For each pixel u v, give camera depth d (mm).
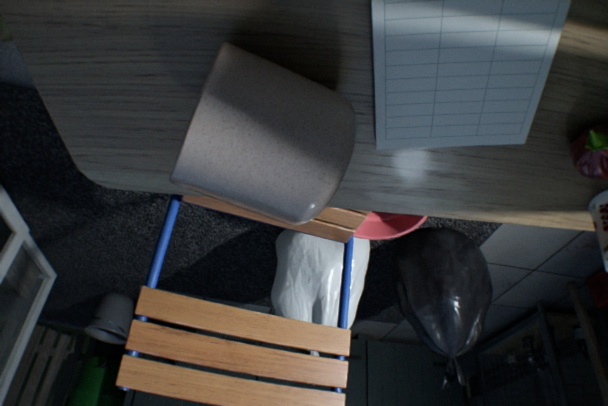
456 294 1315
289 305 1349
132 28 201
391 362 2405
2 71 1038
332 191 191
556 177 272
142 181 307
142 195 1504
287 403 681
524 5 170
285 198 189
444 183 287
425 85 212
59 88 235
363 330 2467
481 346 2486
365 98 233
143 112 250
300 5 189
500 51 190
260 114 170
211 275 1997
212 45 209
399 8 178
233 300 2224
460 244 1429
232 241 1724
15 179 1471
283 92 177
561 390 1729
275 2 188
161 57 216
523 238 1572
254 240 1705
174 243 1773
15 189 1526
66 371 2736
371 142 260
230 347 693
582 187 277
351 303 1391
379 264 1800
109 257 1937
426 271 1409
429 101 221
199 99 161
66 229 1752
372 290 2012
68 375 2722
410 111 228
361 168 281
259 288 2074
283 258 1426
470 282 1361
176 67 222
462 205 305
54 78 229
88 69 223
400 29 187
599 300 1701
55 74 226
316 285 1340
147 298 681
